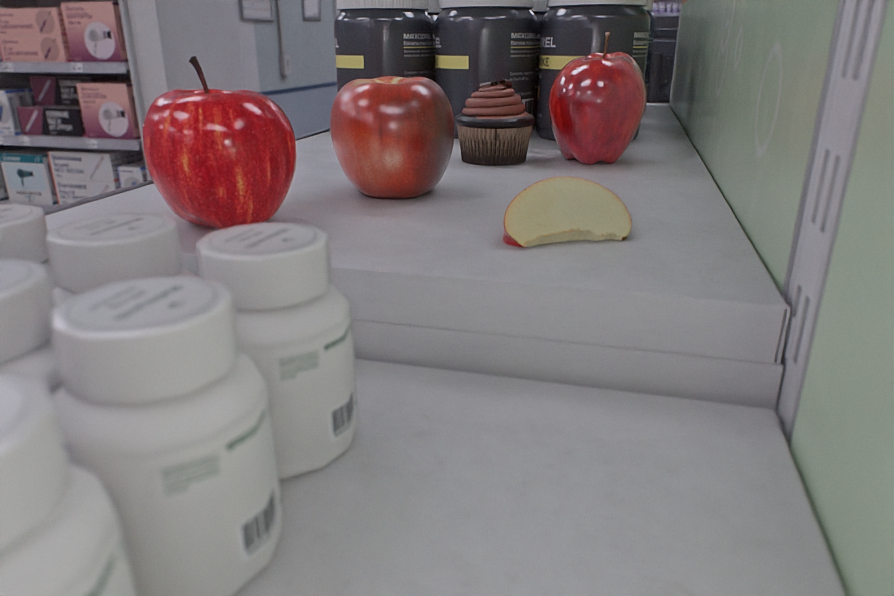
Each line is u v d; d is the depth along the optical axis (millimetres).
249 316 200
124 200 418
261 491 170
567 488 211
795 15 287
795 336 246
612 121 505
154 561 155
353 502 205
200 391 156
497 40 631
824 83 238
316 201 414
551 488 211
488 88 526
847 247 198
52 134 3196
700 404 259
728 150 432
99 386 145
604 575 176
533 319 277
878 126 182
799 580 175
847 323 192
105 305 157
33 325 173
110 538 122
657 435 239
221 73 3322
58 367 177
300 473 217
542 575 176
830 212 219
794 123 272
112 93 3012
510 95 524
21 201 3370
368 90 387
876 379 168
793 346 247
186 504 153
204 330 151
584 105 501
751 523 195
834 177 222
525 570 178
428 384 275
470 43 635
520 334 281
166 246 222
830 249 220
